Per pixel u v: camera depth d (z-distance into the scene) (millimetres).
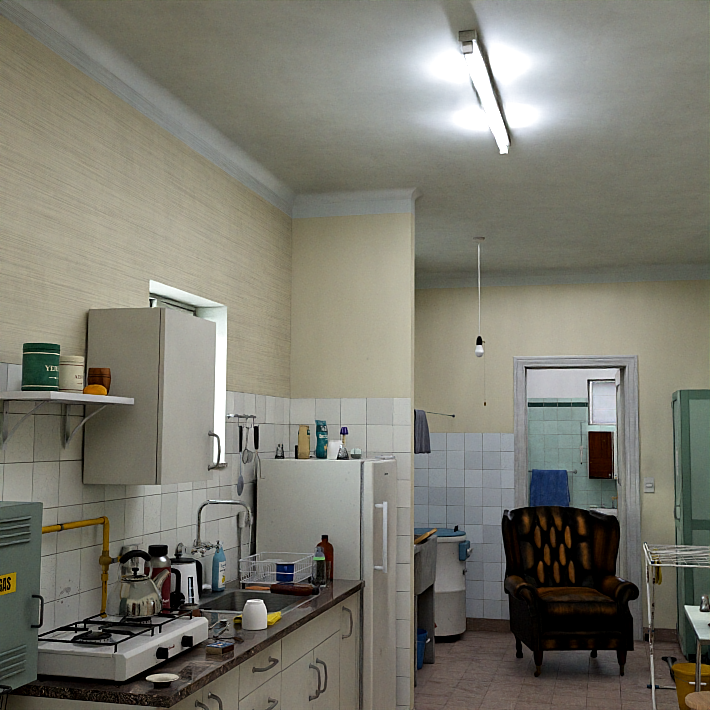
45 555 3040
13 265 2898
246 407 4761
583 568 6845
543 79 3690
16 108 2926
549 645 6187
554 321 7796
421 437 6435
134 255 3648
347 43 3365
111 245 3478
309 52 3446
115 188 3513
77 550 3224
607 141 4457
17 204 2923
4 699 2637
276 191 5245
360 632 4585
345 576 4616
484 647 7118
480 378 7908
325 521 4665
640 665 6590
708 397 6856
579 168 4908
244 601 4208
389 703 4890
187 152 4129
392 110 4054
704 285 7525
